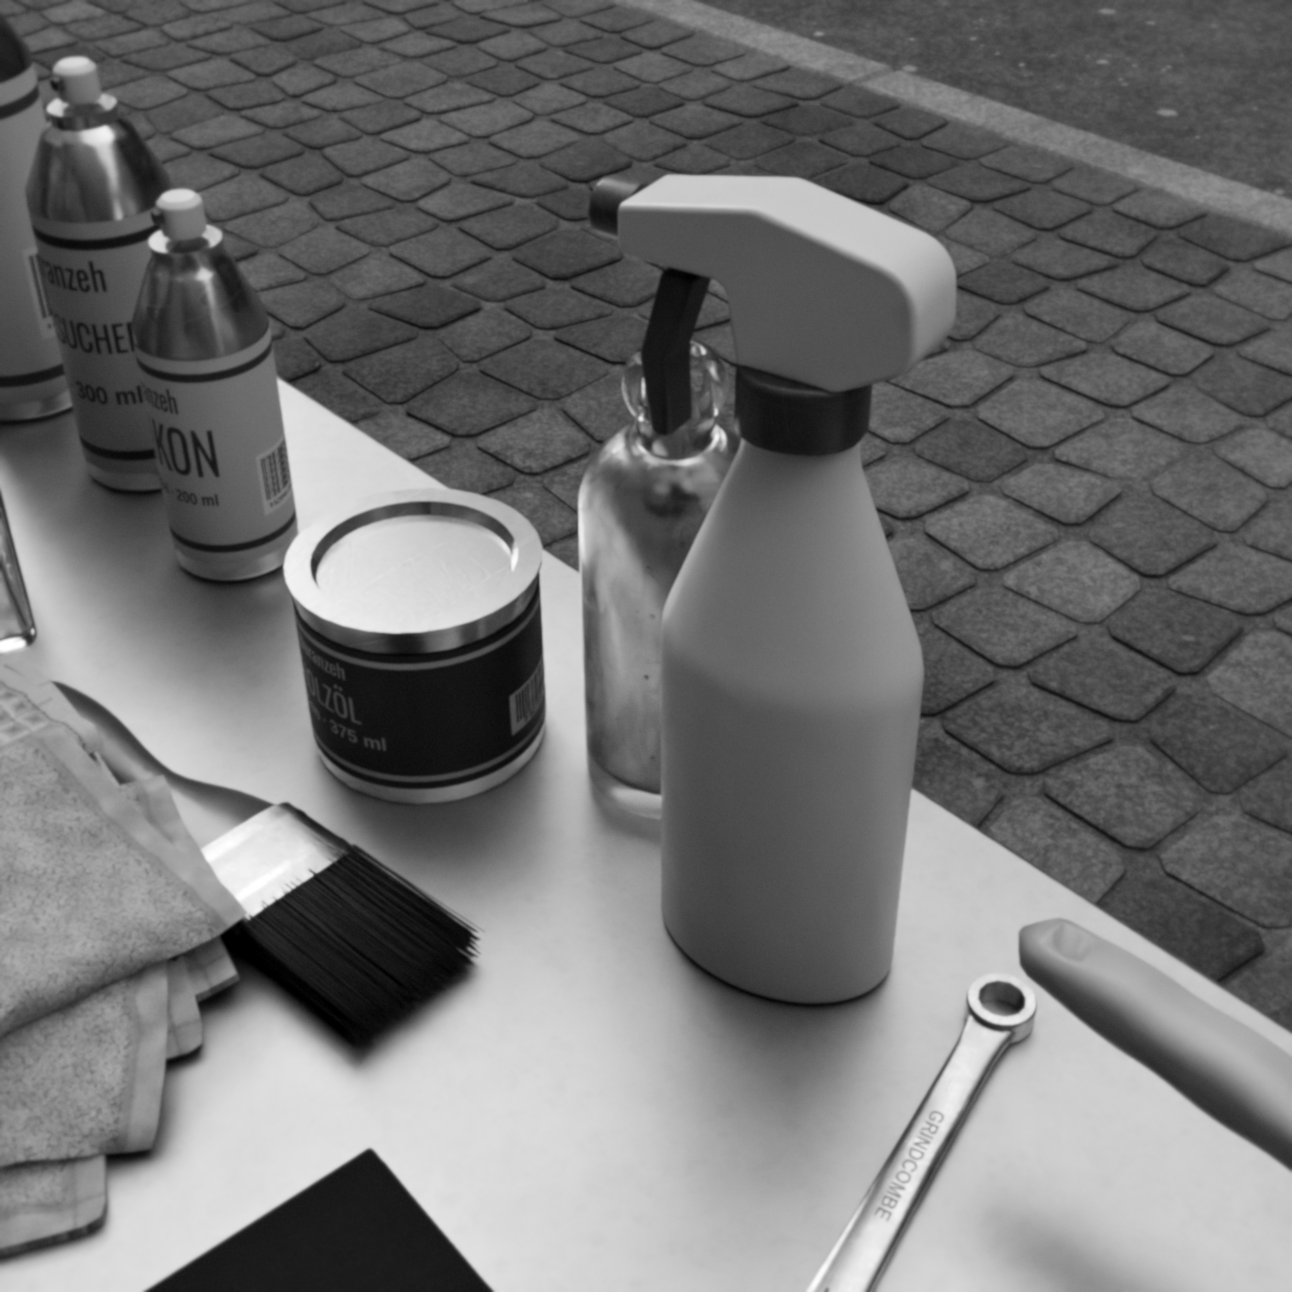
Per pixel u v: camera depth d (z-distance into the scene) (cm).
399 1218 44.6
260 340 69.5
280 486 73.3
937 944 58.0
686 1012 55.8
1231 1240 49.1
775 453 46.6
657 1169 51.1
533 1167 51.2
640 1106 52.9
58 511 79.1
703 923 55.7
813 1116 52.6
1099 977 46.9
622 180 46.2
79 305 74.5
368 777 63.2
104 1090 51.6
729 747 50.8
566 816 63.0
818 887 52.7
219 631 71.9
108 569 75.5
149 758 63.7
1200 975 56.9
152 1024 53.2
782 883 52.9
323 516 64.4
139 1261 48.8
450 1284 43.1
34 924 54.0
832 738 49.3
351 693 61.1
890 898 54.2
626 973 57.1
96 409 77.6
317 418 85.5
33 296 82.0
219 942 56.6
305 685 64.3
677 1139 52.0
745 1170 51.1
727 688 49.6
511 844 61.9
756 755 50.4
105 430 78.1
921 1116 51.8
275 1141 52.0
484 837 62.2
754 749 50.3
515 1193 50.5
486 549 63.5
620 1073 53.9
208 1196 50.5
